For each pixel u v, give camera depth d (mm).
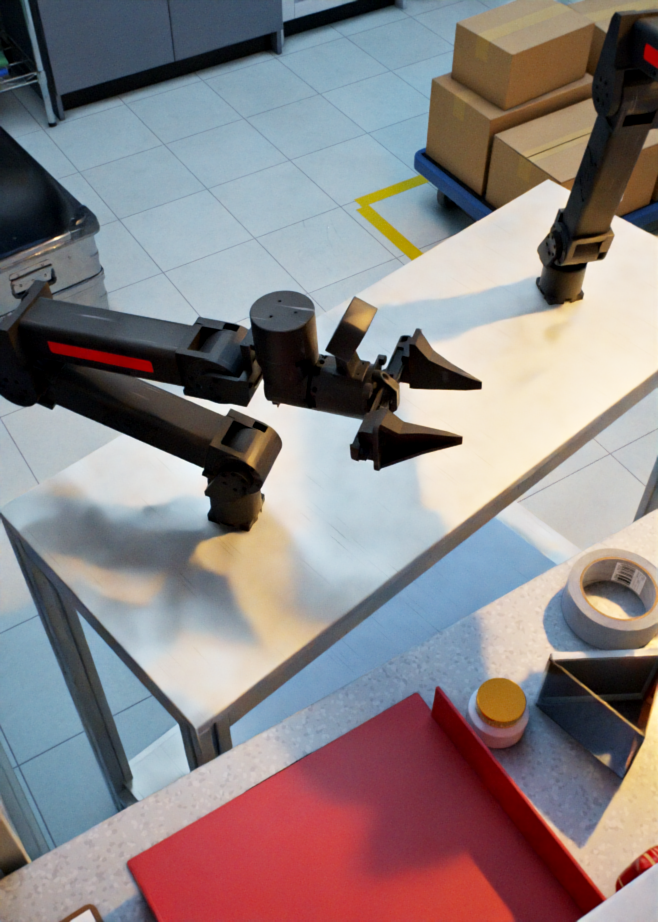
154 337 1048
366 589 1160
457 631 1150
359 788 1027
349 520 1225
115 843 995
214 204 3207
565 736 1067
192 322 2843
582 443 1363
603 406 1348
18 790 1817
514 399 1357
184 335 1047
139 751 2013
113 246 3068
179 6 3465
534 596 1181
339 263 3012
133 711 2070
